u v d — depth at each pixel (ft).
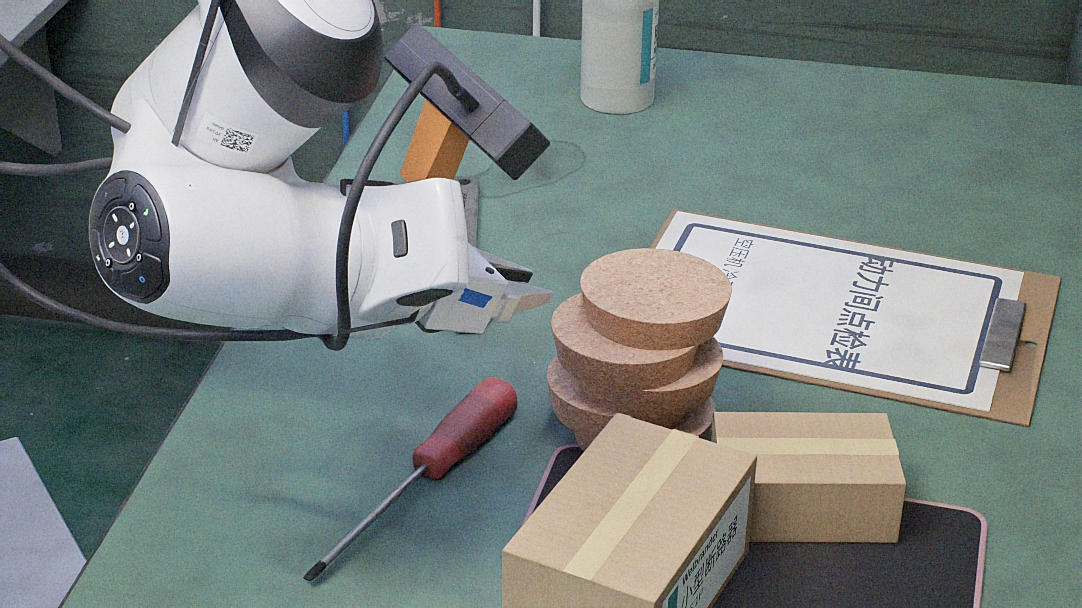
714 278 4.294
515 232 5.271
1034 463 4.388
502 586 3.725
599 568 3.631
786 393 4.618
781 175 5.574
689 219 5.317
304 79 3.270
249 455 4.381
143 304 3.308
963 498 4.273
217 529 4.150
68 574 4.723
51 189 9.556
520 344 4.790
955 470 4.362
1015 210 5.410
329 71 3.288
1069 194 5.494
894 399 4.591
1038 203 5.446
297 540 4.121
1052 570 4.063
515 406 4.491
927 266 5.112
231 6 3.252
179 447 4.404
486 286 3.727
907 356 4.738
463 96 3.456
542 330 4.846
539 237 5.249
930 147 5.737
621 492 3.833
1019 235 5.288
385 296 3.492
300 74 3.264
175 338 3.717
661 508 3.791
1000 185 5.536
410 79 3.607
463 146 3.581
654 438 3.992
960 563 4.064
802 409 4.562
